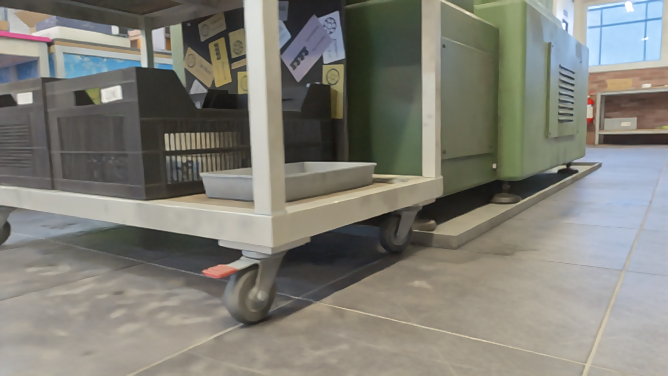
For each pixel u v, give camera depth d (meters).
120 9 1.750
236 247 0.797
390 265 1.133
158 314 0.862
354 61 1.481
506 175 1.914
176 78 0.966
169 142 0.962
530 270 1.063
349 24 1.476
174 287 1.013
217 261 1.211
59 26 2.249
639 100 7.269
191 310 0.878
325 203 0.842
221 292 0.973
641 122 7.288
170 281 1.056
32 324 0.832
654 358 0.652
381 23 1.413
